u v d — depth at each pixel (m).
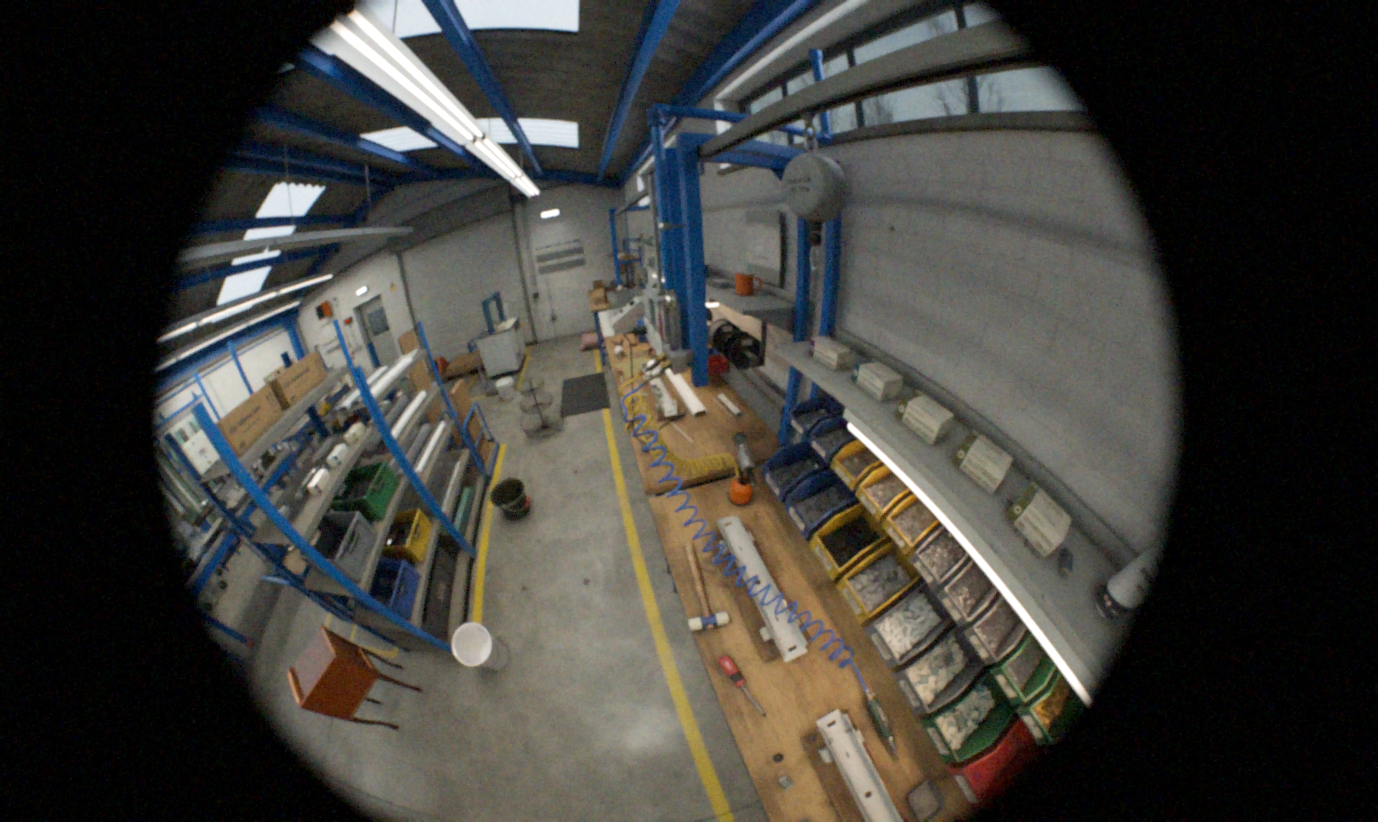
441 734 0.599
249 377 1.806
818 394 1.024
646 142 2.230
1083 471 0.171
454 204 3.590
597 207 4.743
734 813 0.410
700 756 0.719
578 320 5.823
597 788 0.546
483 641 1.211
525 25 0.547
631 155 2.955
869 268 0.714
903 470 0.463
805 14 0.309
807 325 1.110
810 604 0.724
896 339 0.693
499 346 4.140
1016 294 0.292
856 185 0.619
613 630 1.406
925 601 0.511
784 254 1.116
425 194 3.435
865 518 0.824
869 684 0.441
